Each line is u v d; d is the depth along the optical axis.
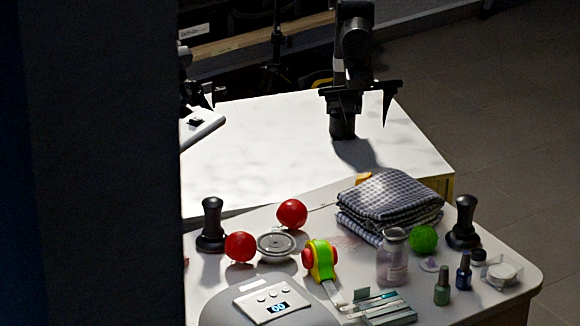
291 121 3.267
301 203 2.739
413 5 5.209
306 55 4.820
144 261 1.067
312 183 3.032
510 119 4.707
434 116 4.718
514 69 5.030
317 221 2.793
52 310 1.037
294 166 3.092
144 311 1.092
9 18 0.921
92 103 0.970
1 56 0.957
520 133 4.627
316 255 2.598
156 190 1.041
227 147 3.161
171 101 1.009
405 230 2.724
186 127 2.212
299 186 3.021
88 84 0.961
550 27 5.346
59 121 0.961
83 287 1.044
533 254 4.015
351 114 3.170
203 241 2.696
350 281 2.618
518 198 4.276
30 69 0.928
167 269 1.085
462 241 2.703
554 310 3.782
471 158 4.480
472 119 4.703
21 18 0.905
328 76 4.767
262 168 3.084
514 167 4.436
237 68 4.855
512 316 2.660
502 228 4.134
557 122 4.693
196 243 2.704
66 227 1.008
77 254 1.026
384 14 5.146
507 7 5.495
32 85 0.935
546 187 4.332
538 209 4.222
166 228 1.064
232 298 2.410
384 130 3.235
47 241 1.004
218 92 2.853
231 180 3.039
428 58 5.096
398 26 5.202
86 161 0.991
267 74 4.120
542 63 5.076
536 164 4.453
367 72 2.695
